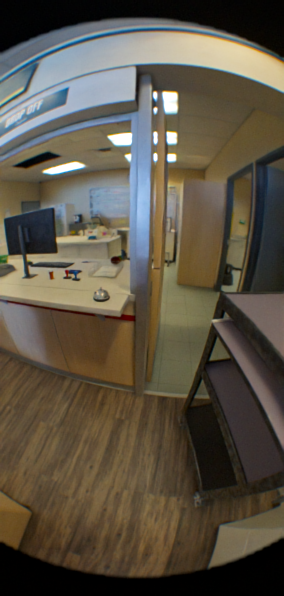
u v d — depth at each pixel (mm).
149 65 249
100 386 1368
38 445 790
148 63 234
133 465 763
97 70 269
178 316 2399
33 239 1059
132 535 263
